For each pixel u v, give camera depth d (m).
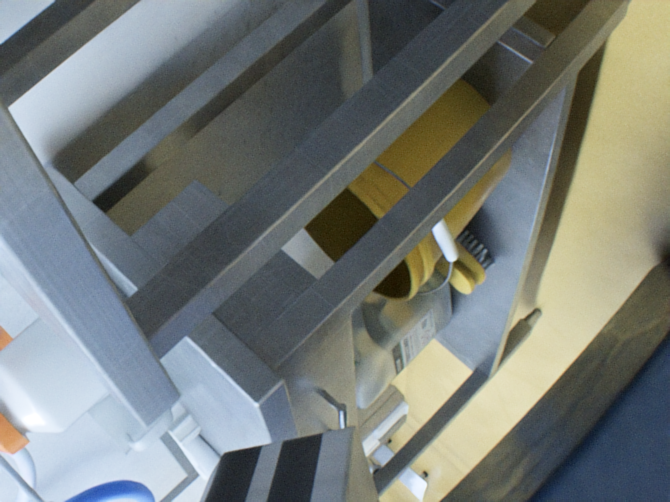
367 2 1.330
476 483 1.209
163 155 1.073
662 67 1.049
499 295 1.529
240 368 0.860
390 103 0.676
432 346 2.631
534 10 1.219
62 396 1.017
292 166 0.675
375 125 0.671
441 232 1.086
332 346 0.970
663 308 1.053
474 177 0.928
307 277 0.970
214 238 0.664
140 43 1.085
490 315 1.619
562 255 1.641
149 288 0.660
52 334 1.028
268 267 0.990
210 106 1.071
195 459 1.626
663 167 1.190
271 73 1.311
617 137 1.249
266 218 0.659
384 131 0.679
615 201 1.366
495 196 1.308
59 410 1.021
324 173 0.663
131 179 1.062
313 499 0.068
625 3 0.957
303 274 0.973
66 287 0.484
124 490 1.717
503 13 0.696
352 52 1.426
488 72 1.098
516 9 0.709
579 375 1.211
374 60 1.330
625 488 0.868
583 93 1.253
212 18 1.142
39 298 0.489
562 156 1.421
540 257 1.724
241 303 0.978
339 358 1.015
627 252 1.429
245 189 1.478
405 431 3.565
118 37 1.054
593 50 0.968
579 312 1.726
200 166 1.347
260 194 0.671
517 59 1.023
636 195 1.300
